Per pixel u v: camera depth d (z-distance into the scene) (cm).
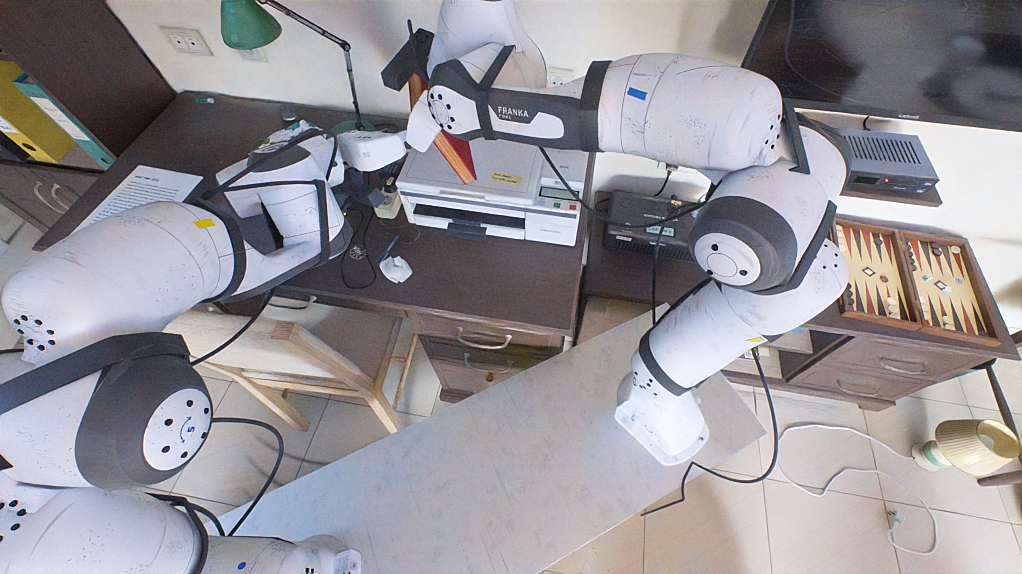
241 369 123.0
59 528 34.8
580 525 89.6
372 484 93.5
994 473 154.3
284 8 99.4
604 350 110.0
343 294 104.6
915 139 107.9
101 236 38.3
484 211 105.5
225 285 48.9
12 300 34.3
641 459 96.4
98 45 123.4
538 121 50.2
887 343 127.0
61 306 34.5
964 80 83.4
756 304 52.4
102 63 125.1
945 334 120.3
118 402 33.9
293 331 81.1
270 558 54.8
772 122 41.3
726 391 104.6
